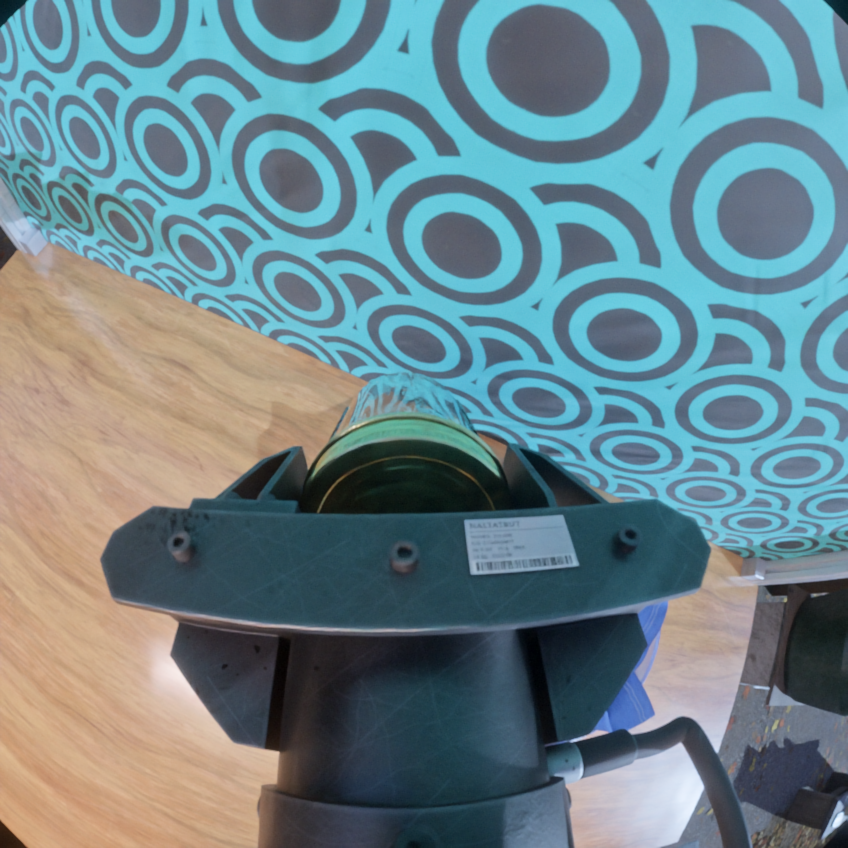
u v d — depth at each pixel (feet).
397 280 0.938
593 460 1.409
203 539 0.181
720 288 0.571
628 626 0.242
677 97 0.331
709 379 0.786
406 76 0.455
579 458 1.440
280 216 0.846
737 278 0.532
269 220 0.870
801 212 0.356
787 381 0.651
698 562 0.172
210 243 1.029
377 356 1.324
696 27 0.226
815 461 0.804
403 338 1.167
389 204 0.724
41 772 0.584
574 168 0.514
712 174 0.403
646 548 0.183
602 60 0.334
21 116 0.541
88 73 0.446
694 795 1.157
